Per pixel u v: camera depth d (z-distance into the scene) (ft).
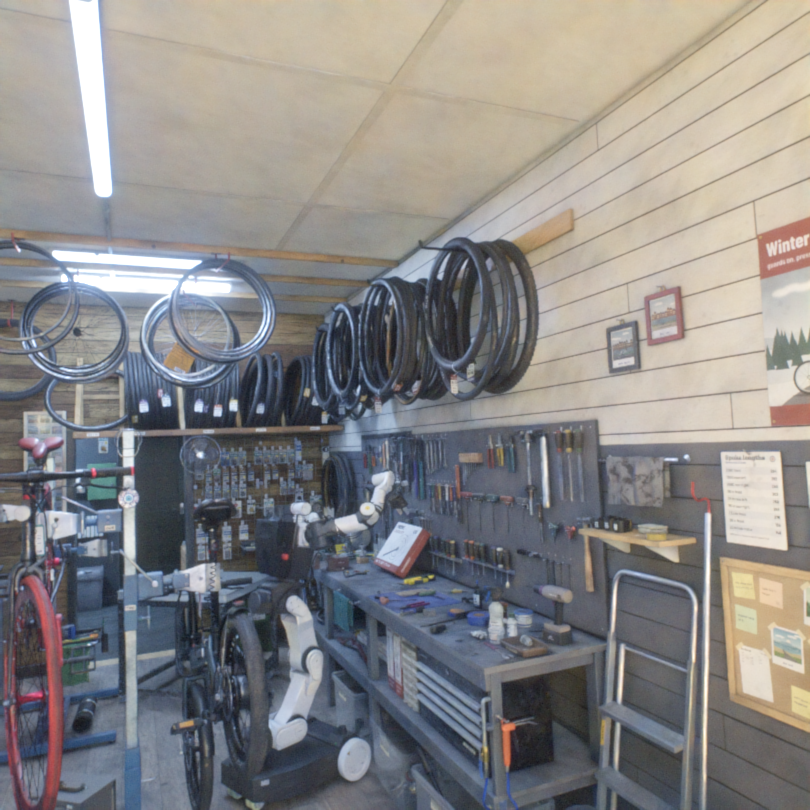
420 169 10.297
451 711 9.017
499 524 11.126
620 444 8.440
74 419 18.081
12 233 11.646
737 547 6.826
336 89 7.898
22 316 13.170
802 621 6.136
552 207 9.731
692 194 7.313
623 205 8.332
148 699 15.305
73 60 7.105
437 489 13.369
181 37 6.790
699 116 7.210
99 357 18.455
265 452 19.950
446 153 9.767
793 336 6.208
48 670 5.382
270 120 8.573
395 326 13.747
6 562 17.185
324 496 20.711
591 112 8.717
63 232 12.478
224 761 10.913
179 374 14.059
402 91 7.974
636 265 8.134
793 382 6.215
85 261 14.373
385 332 14.393
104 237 12.818
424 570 14.121
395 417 15.613
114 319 18.686
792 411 6.231
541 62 7.512
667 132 7.640
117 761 12.253
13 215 11.509
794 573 6.183
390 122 8.760
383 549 14.471
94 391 18.392
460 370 10.290
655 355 7.859
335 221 12.499
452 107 8.436
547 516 9.836
